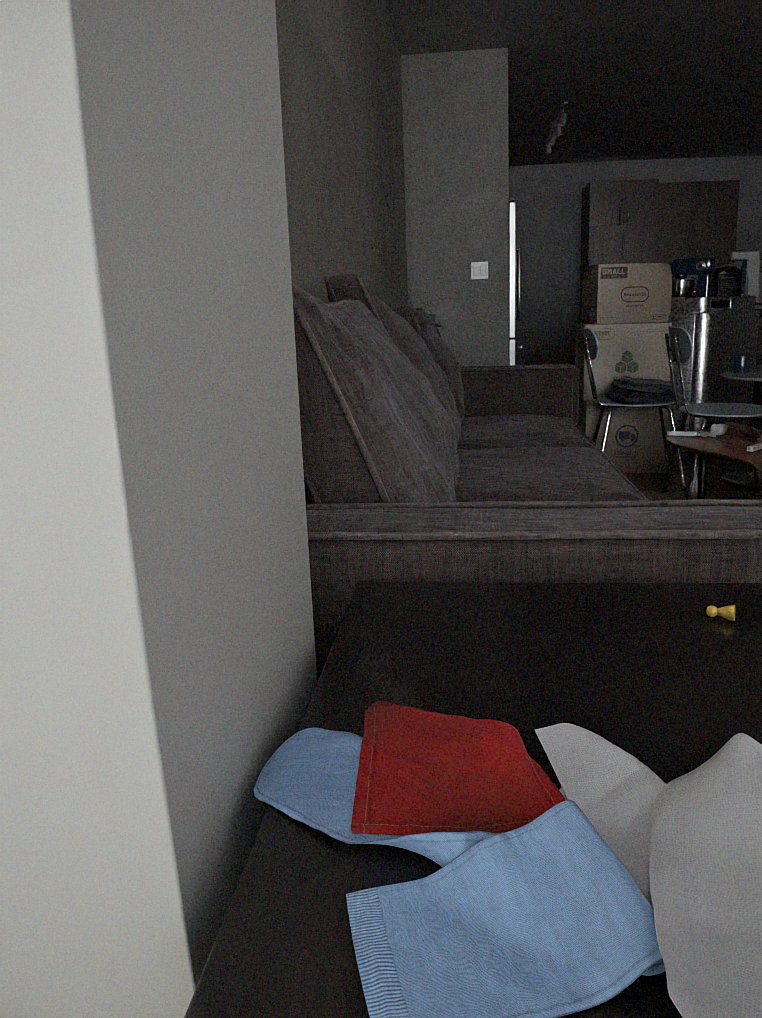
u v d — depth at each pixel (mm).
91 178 305
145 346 359
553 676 605
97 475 335
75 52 290
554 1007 311
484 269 5061
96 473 335
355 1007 318
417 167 4952
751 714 533
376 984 326
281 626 619
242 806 506
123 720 368
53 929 412
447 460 1433
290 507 654
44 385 327
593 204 8216
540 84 5518
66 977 421
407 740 509
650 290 4024
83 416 329
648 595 762
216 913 450
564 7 4055
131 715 367
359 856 411
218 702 461
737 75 5351
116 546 344
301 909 375
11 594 357
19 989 429
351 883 391
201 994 327
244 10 518
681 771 473
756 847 371
